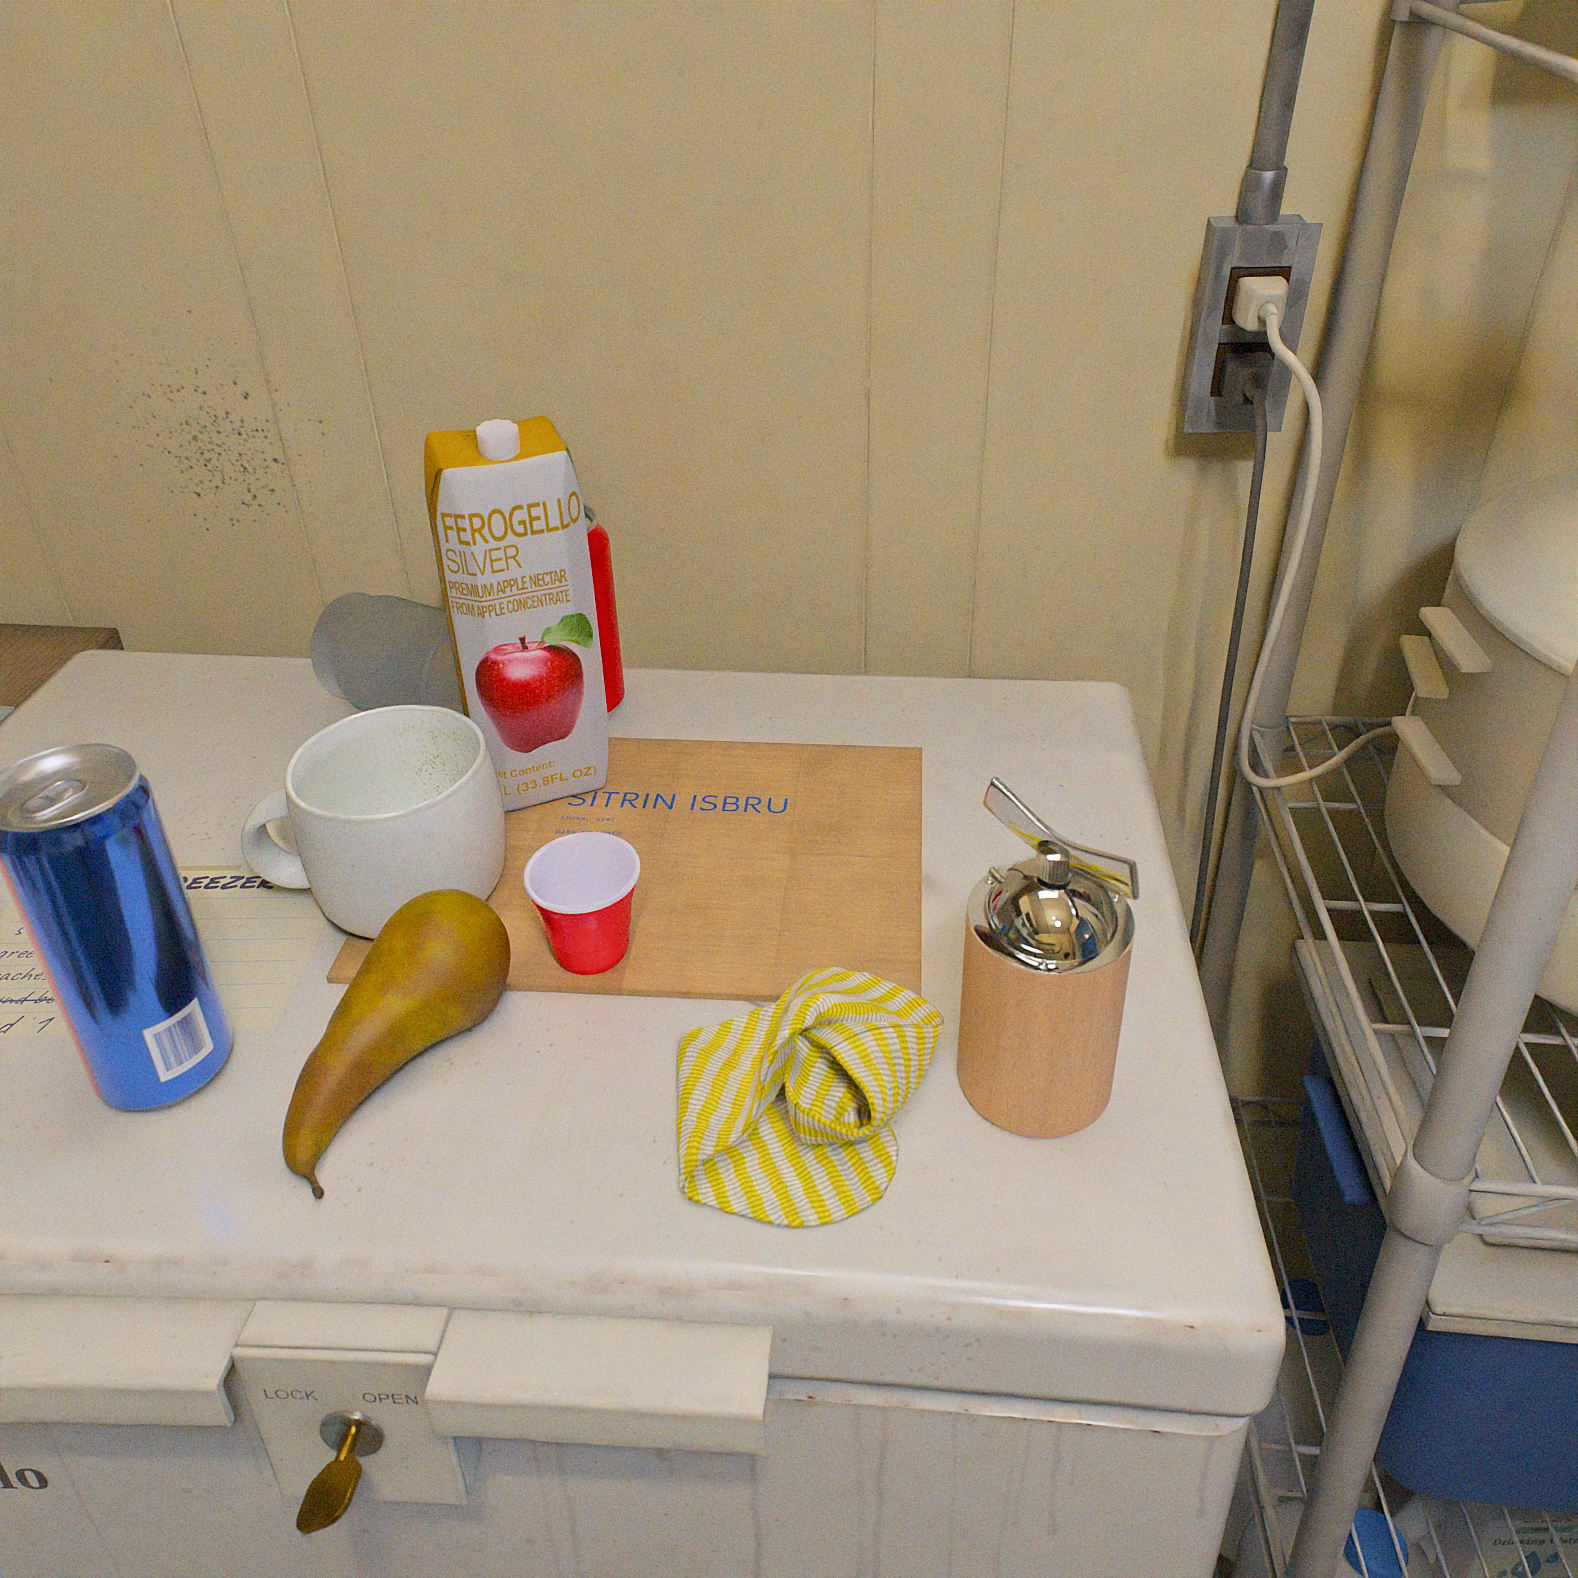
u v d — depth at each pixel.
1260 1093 1.175
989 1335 0.503
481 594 0.666
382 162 0.825
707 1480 0.577
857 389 0.872
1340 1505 0.769
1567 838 0.525
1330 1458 0.758
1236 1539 1.190
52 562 0.994
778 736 0.812
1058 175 0.797
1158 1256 0.514
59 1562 0.648
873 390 0.872
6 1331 0.521
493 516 0.650
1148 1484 0.550
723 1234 0.524
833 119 0.791
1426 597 0.918
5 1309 0.529
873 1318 0.506
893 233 0.820
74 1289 0.531
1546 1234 0.642
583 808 0.747
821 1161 0.547
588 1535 0.607
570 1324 0.514
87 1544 0.638
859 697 0.848
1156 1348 0.498
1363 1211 0.894
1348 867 0.816
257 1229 0.532
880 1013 0.584
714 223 0.826
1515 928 0.552
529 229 0.838
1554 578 0.675
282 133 0.823
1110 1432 0.534
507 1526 0.609
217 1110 0.581
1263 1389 0.507
